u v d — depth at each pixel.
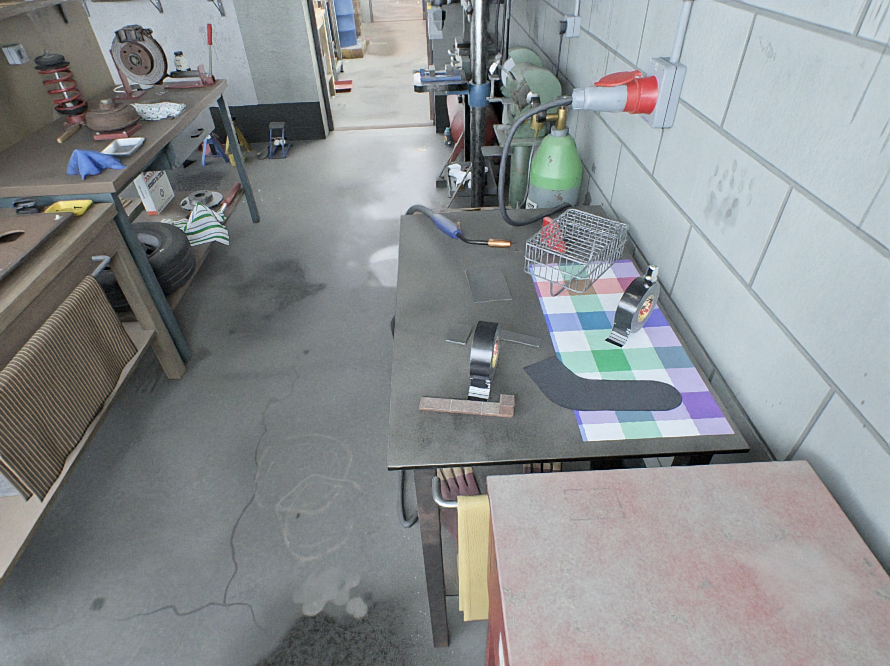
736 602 0.603
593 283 1.125
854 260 0.697
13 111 2.159
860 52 0.670
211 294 2.763
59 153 2.044
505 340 1.079
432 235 1.438
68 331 1.464
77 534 1.707
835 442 0.747
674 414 0.908
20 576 1.605
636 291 1.016
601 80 1.179
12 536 1.404
